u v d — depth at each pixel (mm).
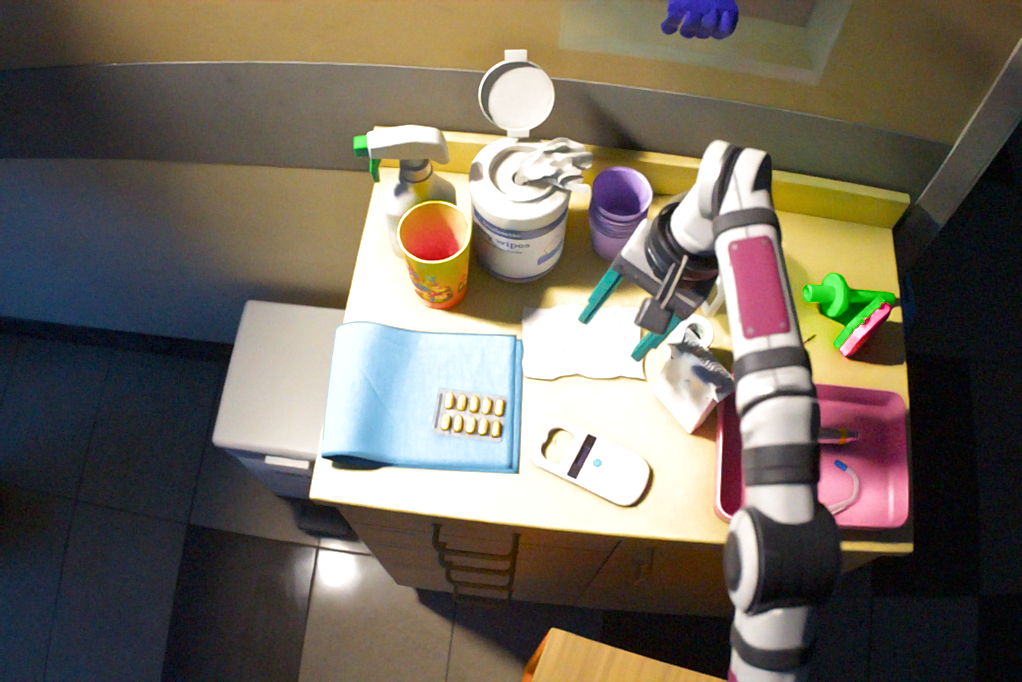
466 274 988
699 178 607
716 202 609
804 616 485
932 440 1826
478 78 960
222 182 1221
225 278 1518
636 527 917
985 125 869
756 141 994
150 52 953
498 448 952
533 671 1425
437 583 1505
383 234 1069
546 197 911
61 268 1553
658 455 950
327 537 1746
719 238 589
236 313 1656
